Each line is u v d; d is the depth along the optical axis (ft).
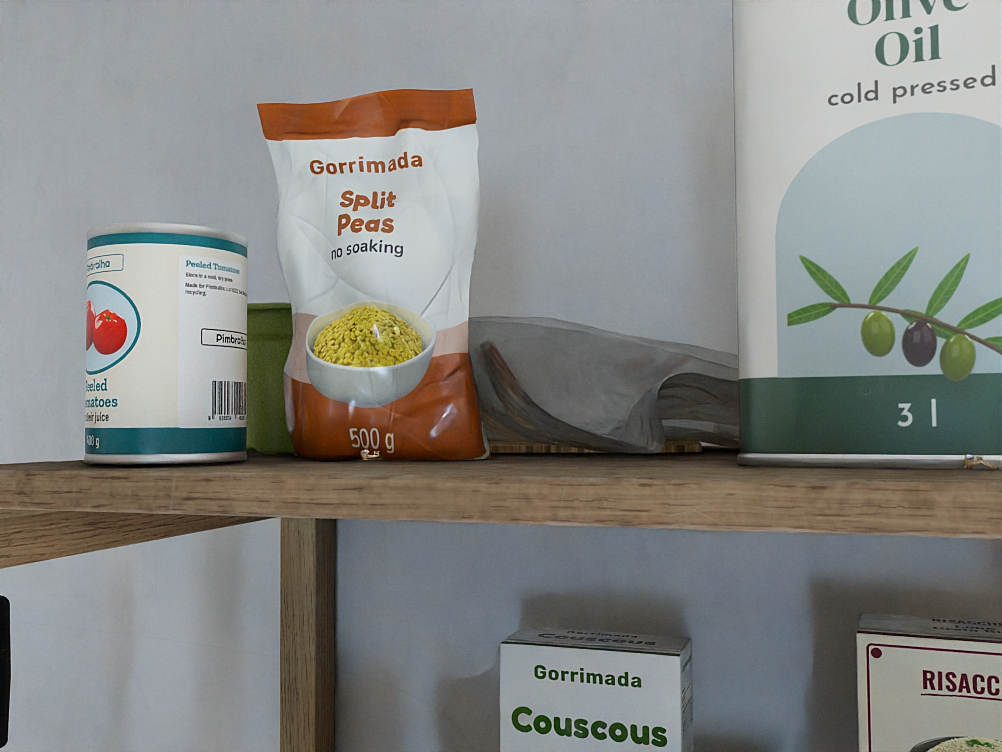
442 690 2.580
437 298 1.592
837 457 1.298
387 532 2.649
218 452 1.469
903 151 1.283
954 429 1.247
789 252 1.337
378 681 2.640
